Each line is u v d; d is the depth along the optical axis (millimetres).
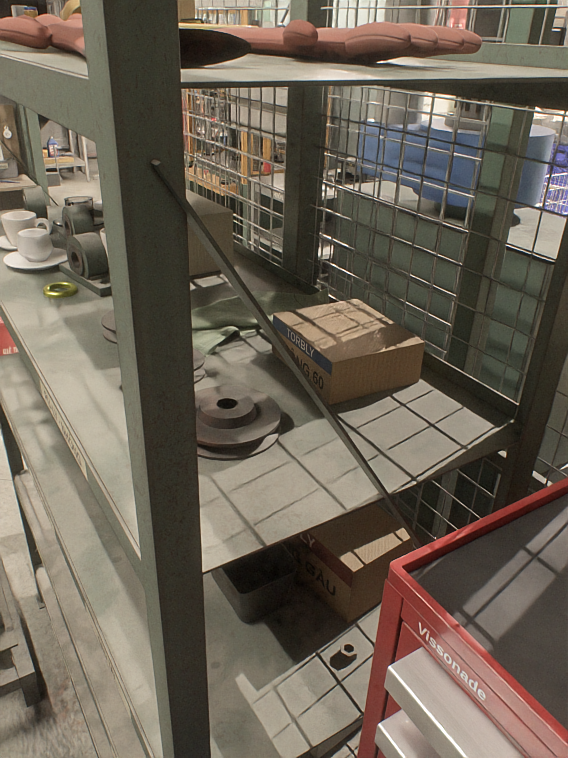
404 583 467
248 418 694
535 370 718
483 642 433
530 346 1100
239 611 928
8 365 1625
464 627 444
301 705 833
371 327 838
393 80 419
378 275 1411
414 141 1228
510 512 538
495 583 480
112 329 898
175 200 370
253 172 3963
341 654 894
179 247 385
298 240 1132
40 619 2014
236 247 1289
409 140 1239
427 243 1256
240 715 818
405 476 656
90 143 7940
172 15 325
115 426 722
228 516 595
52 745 1664
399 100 1270
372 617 961
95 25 322
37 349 884
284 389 807
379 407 775
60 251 1217
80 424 723
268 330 449
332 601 966
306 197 1101
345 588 926
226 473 652
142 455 448
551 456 1326
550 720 374
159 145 351
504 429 740
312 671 877
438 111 4192
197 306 1036
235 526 583
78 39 484
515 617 452
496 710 410
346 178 3882
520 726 393
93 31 327
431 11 1205
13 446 1806
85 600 975
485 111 830
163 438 443
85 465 675
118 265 388
